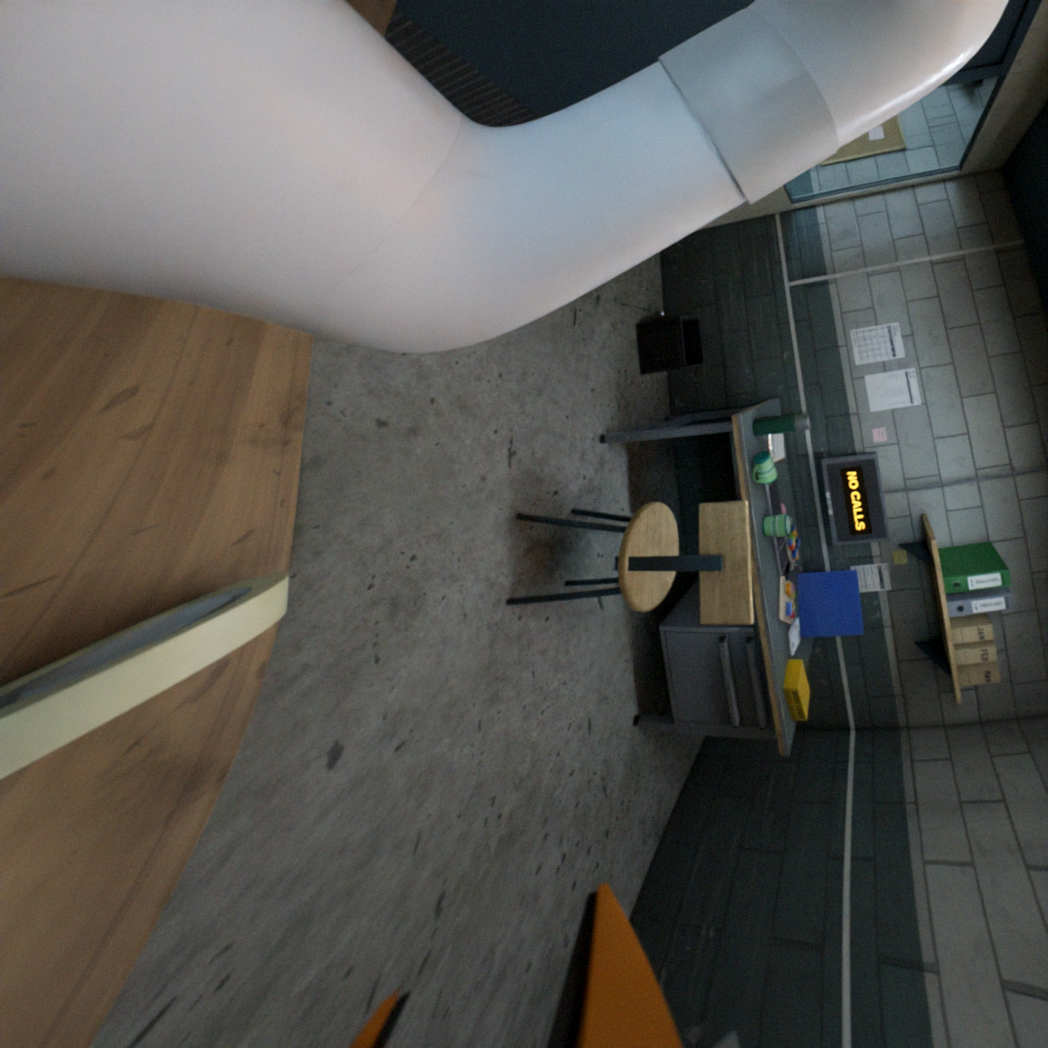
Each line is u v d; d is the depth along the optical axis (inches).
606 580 47.25
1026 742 57.89
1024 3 43.20
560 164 3.93
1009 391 77.58
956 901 39.76
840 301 87.76
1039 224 75.12
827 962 37.09
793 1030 34.34
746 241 94.95
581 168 3.93
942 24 4.08
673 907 42.25
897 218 89.61
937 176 87.83
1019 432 75.55
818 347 86.40
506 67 40.38
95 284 2.04
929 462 77.37
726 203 4.52
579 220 3.90
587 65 43.07
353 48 2.50
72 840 5.15
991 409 77.47
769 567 57.36
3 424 4.92
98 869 5.27
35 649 4.97
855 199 92.40
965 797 50.77
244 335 6.73
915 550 71.15
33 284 5.16
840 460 76.81
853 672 70.56
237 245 2.12
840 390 83.59
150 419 5.63
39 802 5.02
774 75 4.11
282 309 2.58
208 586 5.86
